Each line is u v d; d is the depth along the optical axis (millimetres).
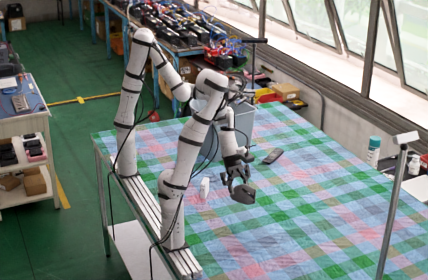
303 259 2279
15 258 3643
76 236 3897
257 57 5071
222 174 2354
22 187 4230
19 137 4367
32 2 9204
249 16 7916
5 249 3726
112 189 4485
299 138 3305
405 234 2434
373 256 2294
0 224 3993
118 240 3497
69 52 7776
